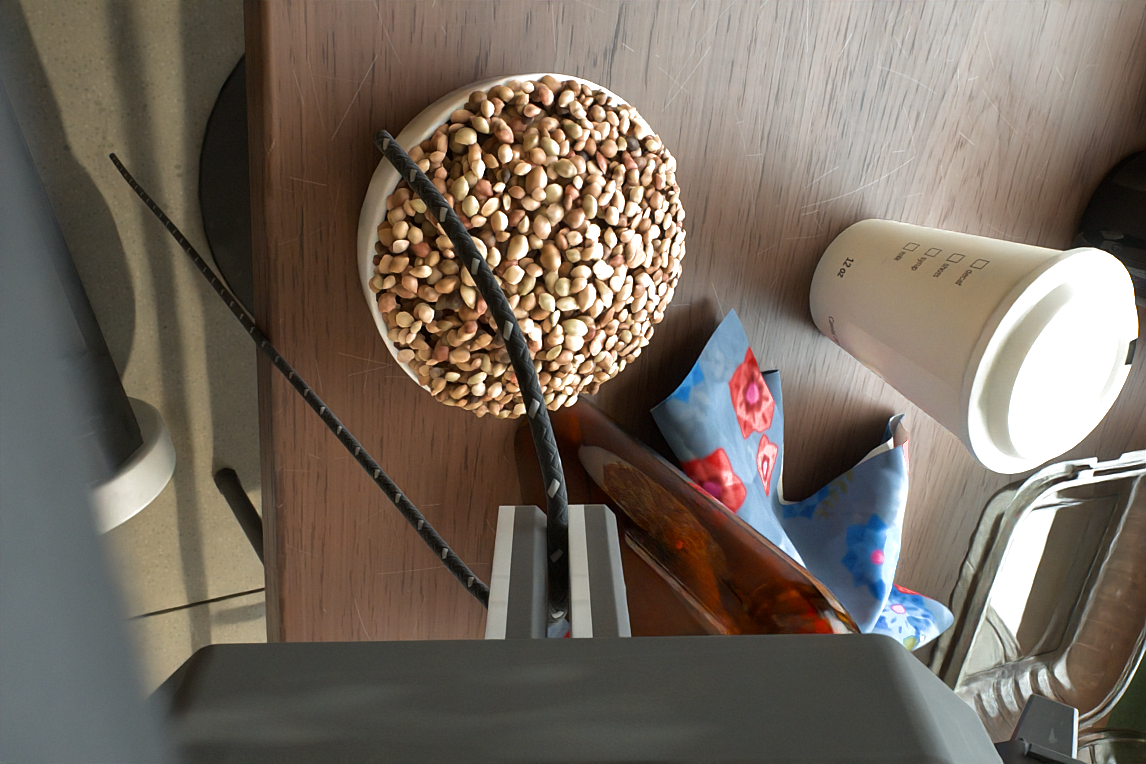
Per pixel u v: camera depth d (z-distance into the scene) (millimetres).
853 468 511
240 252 1093
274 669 133
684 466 444
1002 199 533
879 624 543
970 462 614
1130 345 428
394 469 413
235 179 1060
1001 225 541
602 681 131
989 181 523
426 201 205
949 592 660
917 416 570
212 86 1024
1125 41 532
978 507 638
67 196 998
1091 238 551
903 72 464
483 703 127
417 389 404
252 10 330
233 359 1146
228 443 1183
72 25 944
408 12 344
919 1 453
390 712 126
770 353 493
